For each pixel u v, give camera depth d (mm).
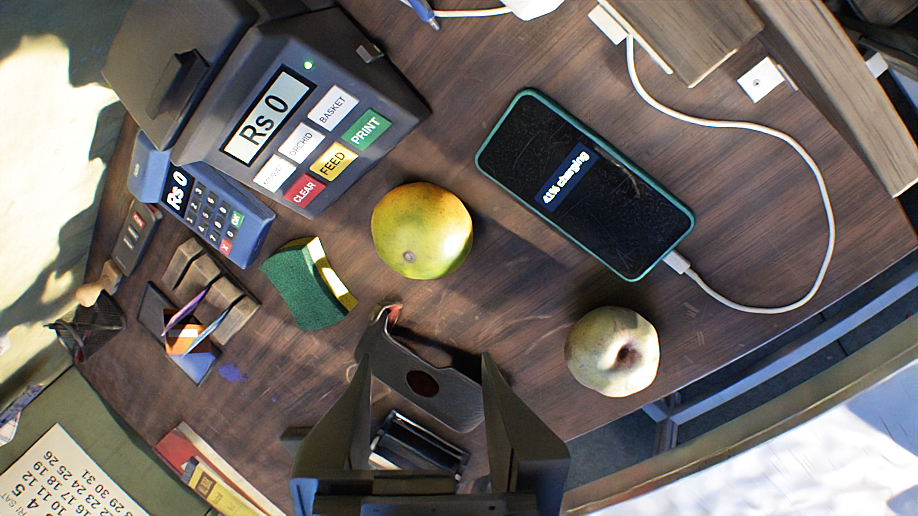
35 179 468
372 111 375
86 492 880
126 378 883
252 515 890
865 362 368
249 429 775
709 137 346
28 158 431
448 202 406
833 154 315
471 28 367
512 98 384
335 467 189
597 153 371
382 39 394
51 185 507
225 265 592
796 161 329
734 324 408
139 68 348
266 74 350
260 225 506
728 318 408
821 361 1183
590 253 414
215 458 868
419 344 543
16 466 803
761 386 1285
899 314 1039
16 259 535
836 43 131
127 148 563
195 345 586
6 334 625
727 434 459
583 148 373
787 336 1190
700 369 441
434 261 406
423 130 422
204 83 340
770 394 1286
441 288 496
